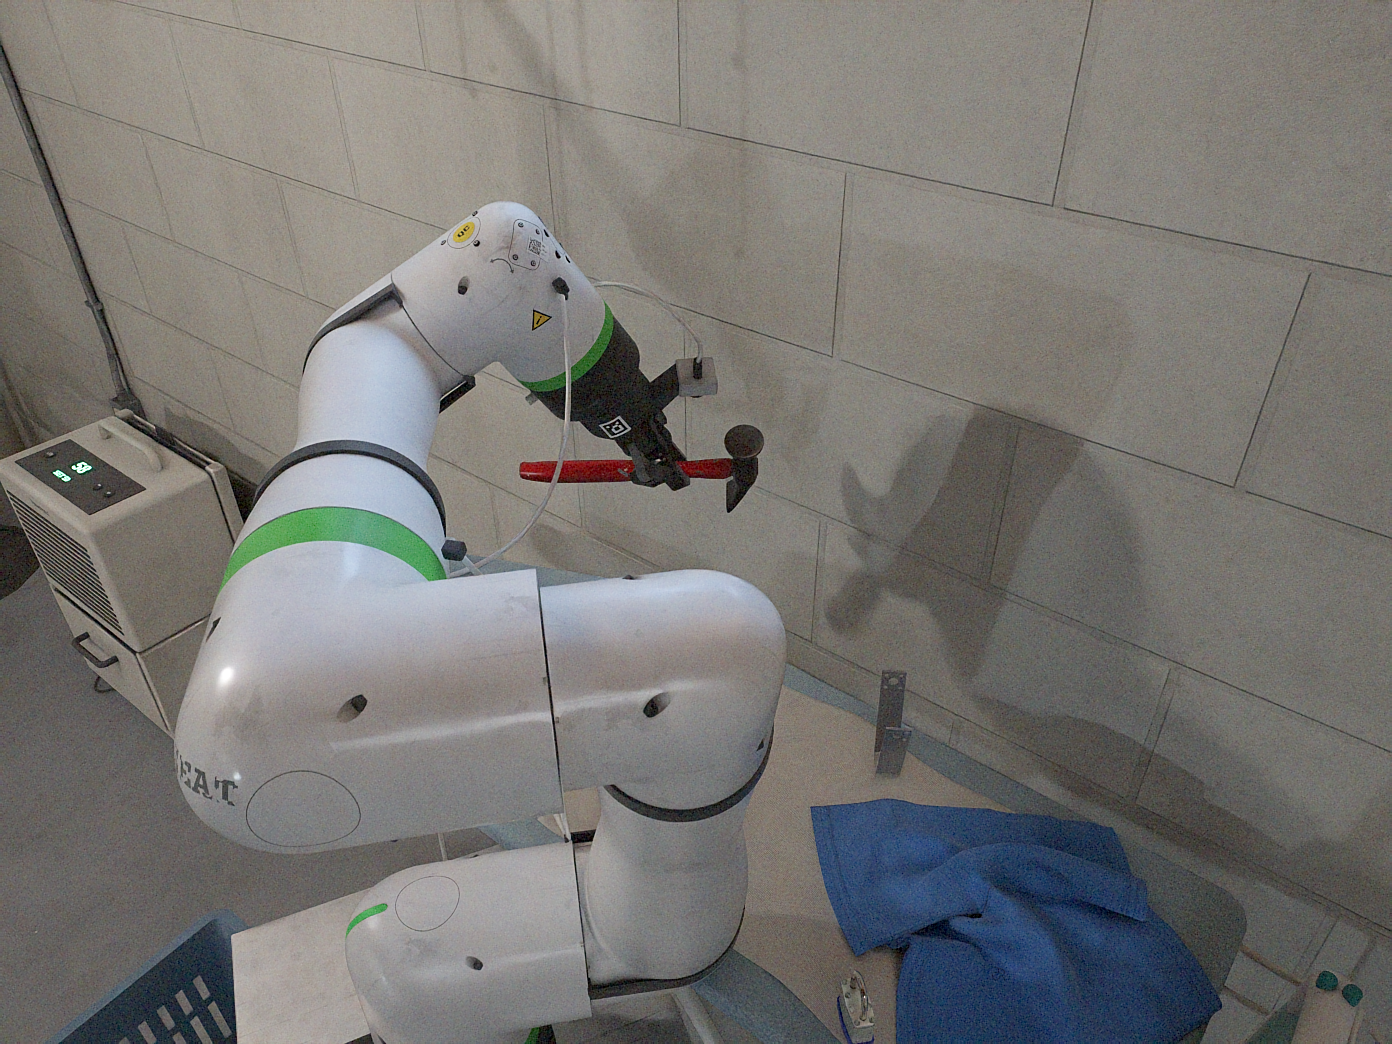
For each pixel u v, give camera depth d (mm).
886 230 1000
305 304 1757
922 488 1118
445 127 1328
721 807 571
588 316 869
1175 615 999
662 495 1400
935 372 1040
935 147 931
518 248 804
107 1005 1553
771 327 1145
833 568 1260
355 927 802
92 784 2218
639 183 1168
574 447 1473
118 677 2277
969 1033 865
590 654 494
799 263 1082
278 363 1919
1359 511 851
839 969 917
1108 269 885
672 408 1307
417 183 1417
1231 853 1089
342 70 1405
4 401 3132
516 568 1379
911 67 911
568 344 832
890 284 1025
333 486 591
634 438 983
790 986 903
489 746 474
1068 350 941
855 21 923
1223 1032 1215
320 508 571
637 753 502
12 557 2867
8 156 2246
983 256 950
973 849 969
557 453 1505
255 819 467
